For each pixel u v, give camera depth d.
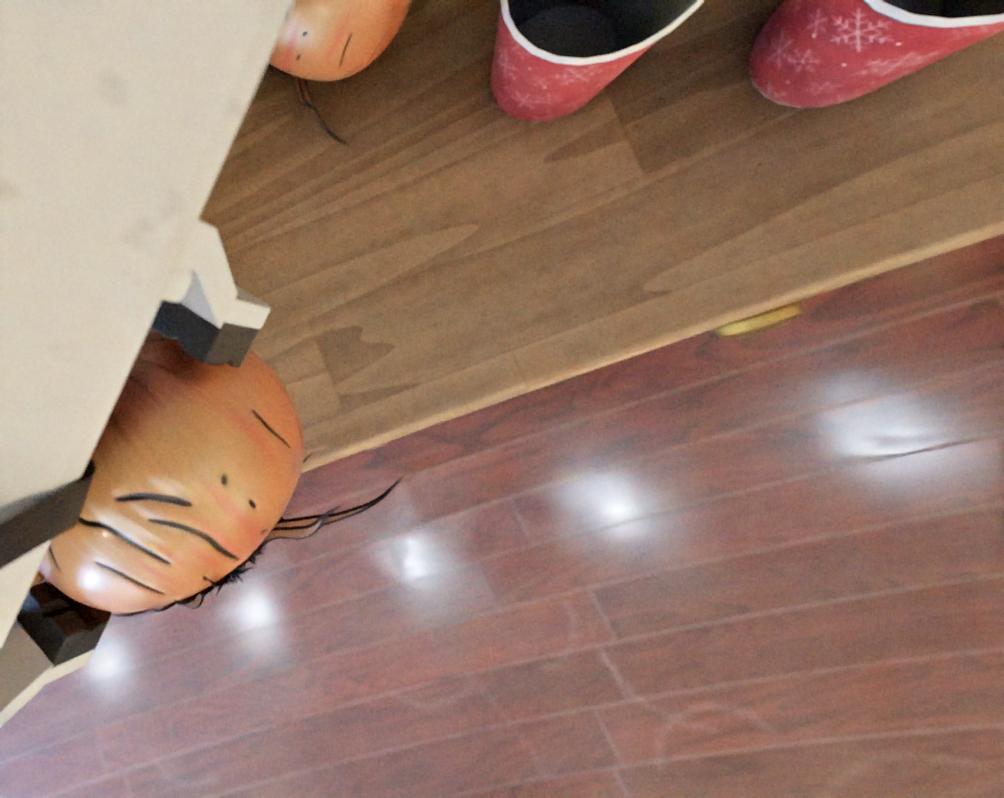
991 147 0.248
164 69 0.074
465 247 0.282
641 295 0.267
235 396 0.138
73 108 0.069
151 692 1.204
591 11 0.271
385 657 1.106
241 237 0.306
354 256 0.293
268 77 0.305
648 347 0.268
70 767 1.238
